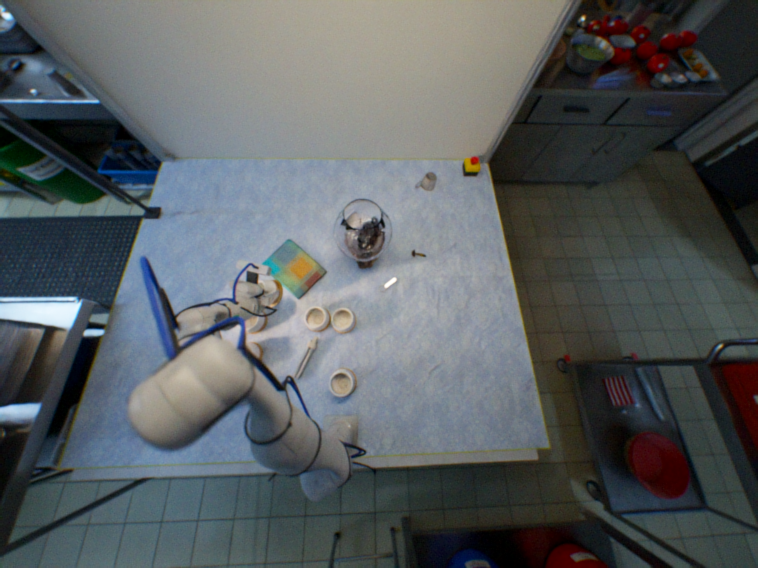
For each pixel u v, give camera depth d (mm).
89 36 763
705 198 2272
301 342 942
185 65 847
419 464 826
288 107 998
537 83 1355
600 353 1756
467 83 930
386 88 940
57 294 1749
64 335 862
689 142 2377
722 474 1528
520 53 842
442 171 1249
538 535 1270
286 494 1419
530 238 2056
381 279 1041
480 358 946
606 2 3252
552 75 1384
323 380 900
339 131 1108
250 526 1364
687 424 1618
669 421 1466
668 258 2040
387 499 1428
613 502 1321
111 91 918
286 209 1140
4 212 1964
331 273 1042
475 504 1435
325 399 879
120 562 1293
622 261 2015
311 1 707
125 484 1406
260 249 1067
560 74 1389
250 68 862
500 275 1066
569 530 1282
